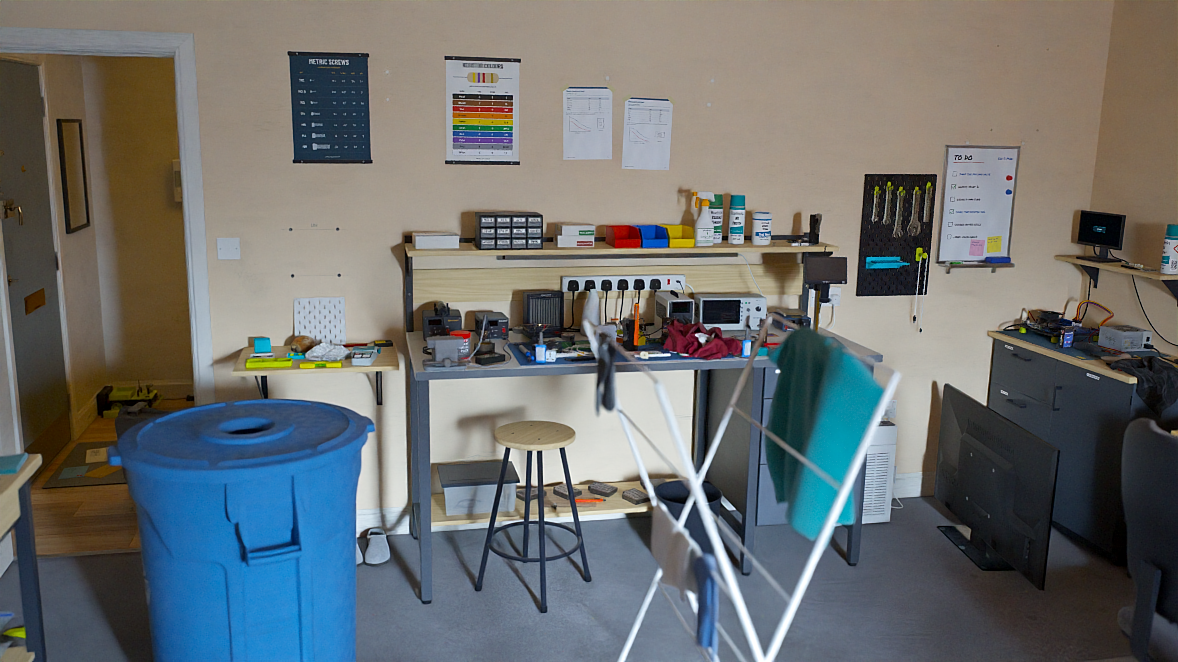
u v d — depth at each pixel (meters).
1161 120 4.280
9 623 3.454
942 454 4.565
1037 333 4.648
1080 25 4.514
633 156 4.174
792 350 2.308
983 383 4.775
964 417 4.343
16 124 4.669
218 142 3.805
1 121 4.474
